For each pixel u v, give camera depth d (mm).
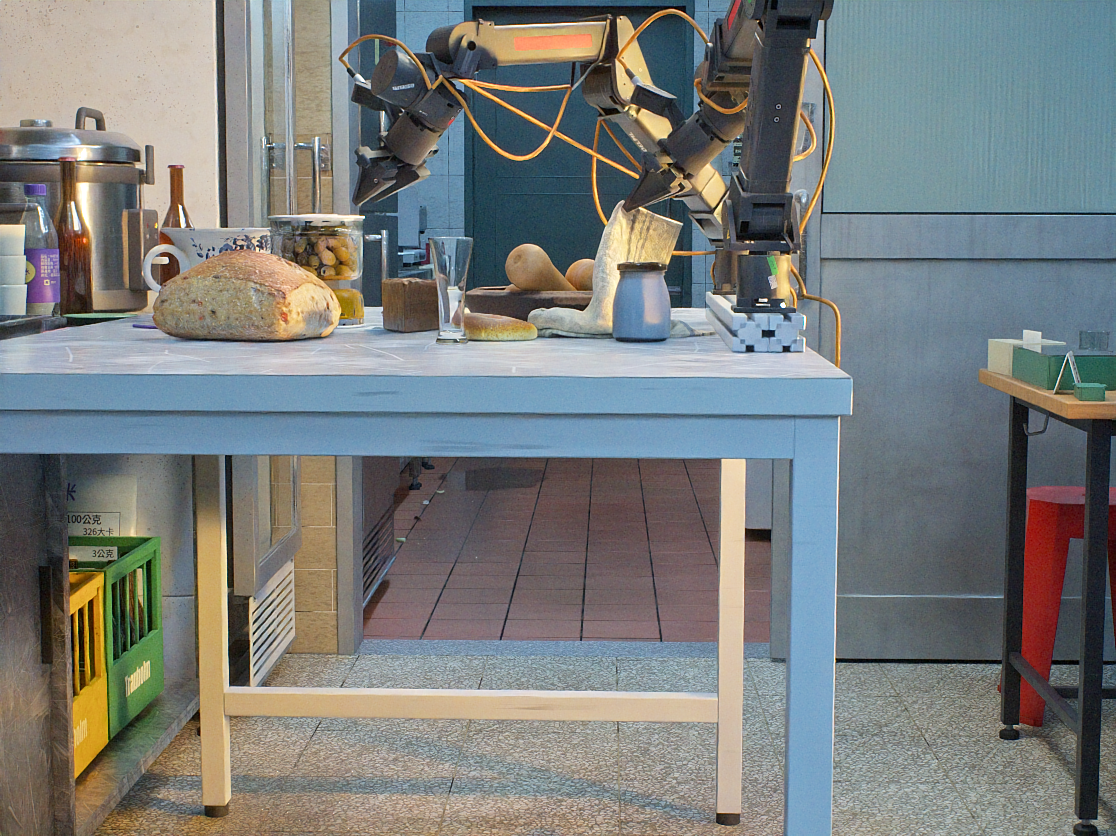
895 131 4108
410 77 2239
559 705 3070
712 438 1651
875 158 4116
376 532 5216
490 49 2299
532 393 1643
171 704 3399
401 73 2232
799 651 1669
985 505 4196
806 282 4135
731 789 3074
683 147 2209
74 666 3207
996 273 4135
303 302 2123
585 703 3068
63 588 2551
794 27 1913
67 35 3537
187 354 1911
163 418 1670
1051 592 3685
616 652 4330
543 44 2348
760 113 1962
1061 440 4177
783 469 4183
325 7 4147
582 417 1654
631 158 2511
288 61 4031
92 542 3429
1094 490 2962
